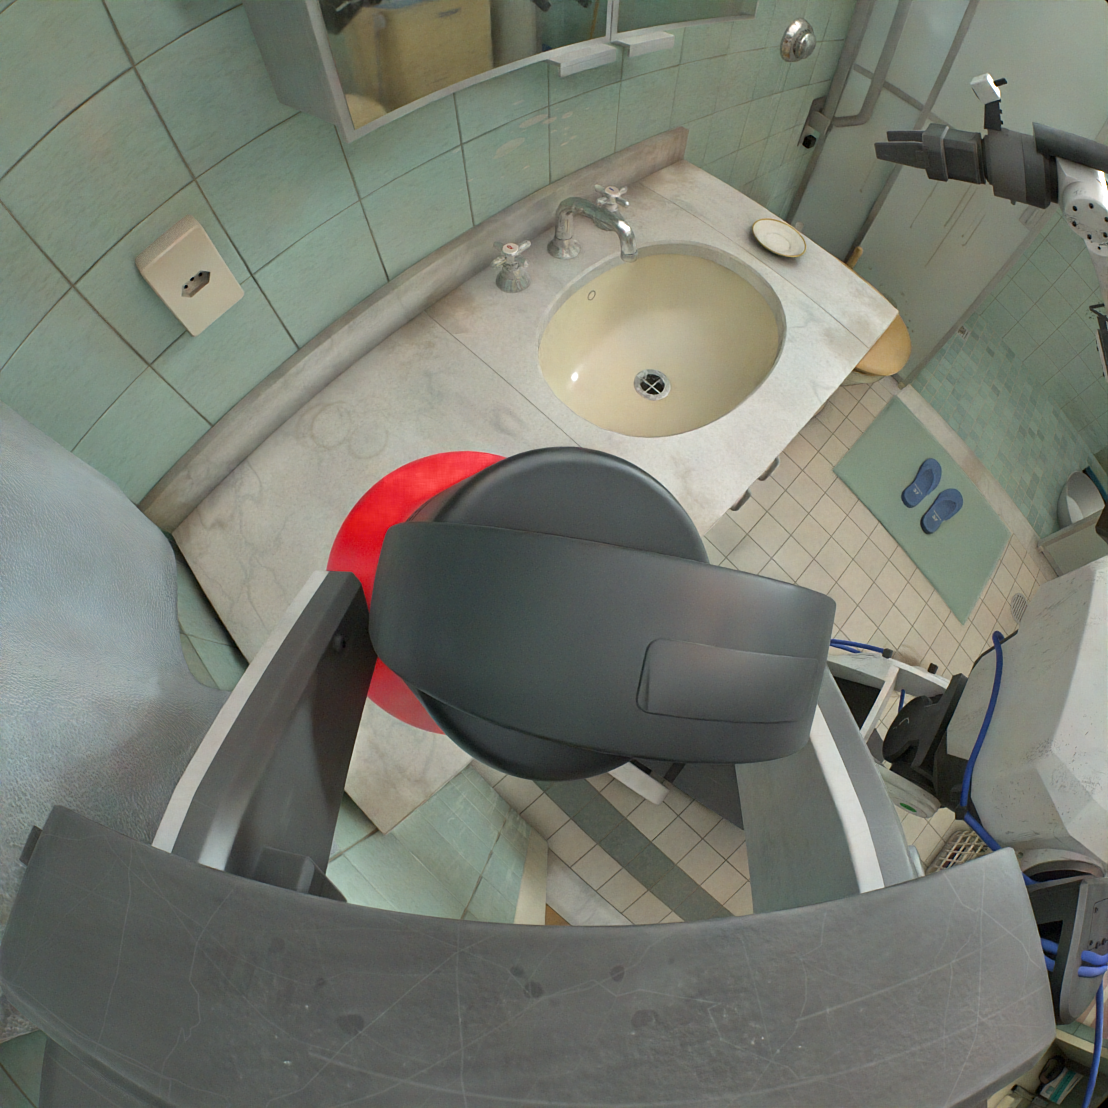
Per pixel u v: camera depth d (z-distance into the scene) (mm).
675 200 803
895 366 1174
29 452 270
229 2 208
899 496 1531
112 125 232
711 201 804
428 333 722
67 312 332
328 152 433
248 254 466
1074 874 190
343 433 681
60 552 271
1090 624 255
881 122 957
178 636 408
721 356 879
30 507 245
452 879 636
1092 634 250
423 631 51
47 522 262
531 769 72
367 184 506
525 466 73
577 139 665
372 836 562
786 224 770
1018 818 253
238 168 372
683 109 740
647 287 860
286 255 507
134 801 190
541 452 75
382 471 664
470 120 519
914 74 740
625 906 1232
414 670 51
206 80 266
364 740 575
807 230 1505
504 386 694
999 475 1551
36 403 361
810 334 718
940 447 1581
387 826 547
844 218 1346
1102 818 178
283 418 681
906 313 1404
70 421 415
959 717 420
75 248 293
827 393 689
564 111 598
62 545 275
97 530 321
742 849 1266
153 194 322
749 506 1532
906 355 1186
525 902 762
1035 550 1464
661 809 1308
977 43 495
